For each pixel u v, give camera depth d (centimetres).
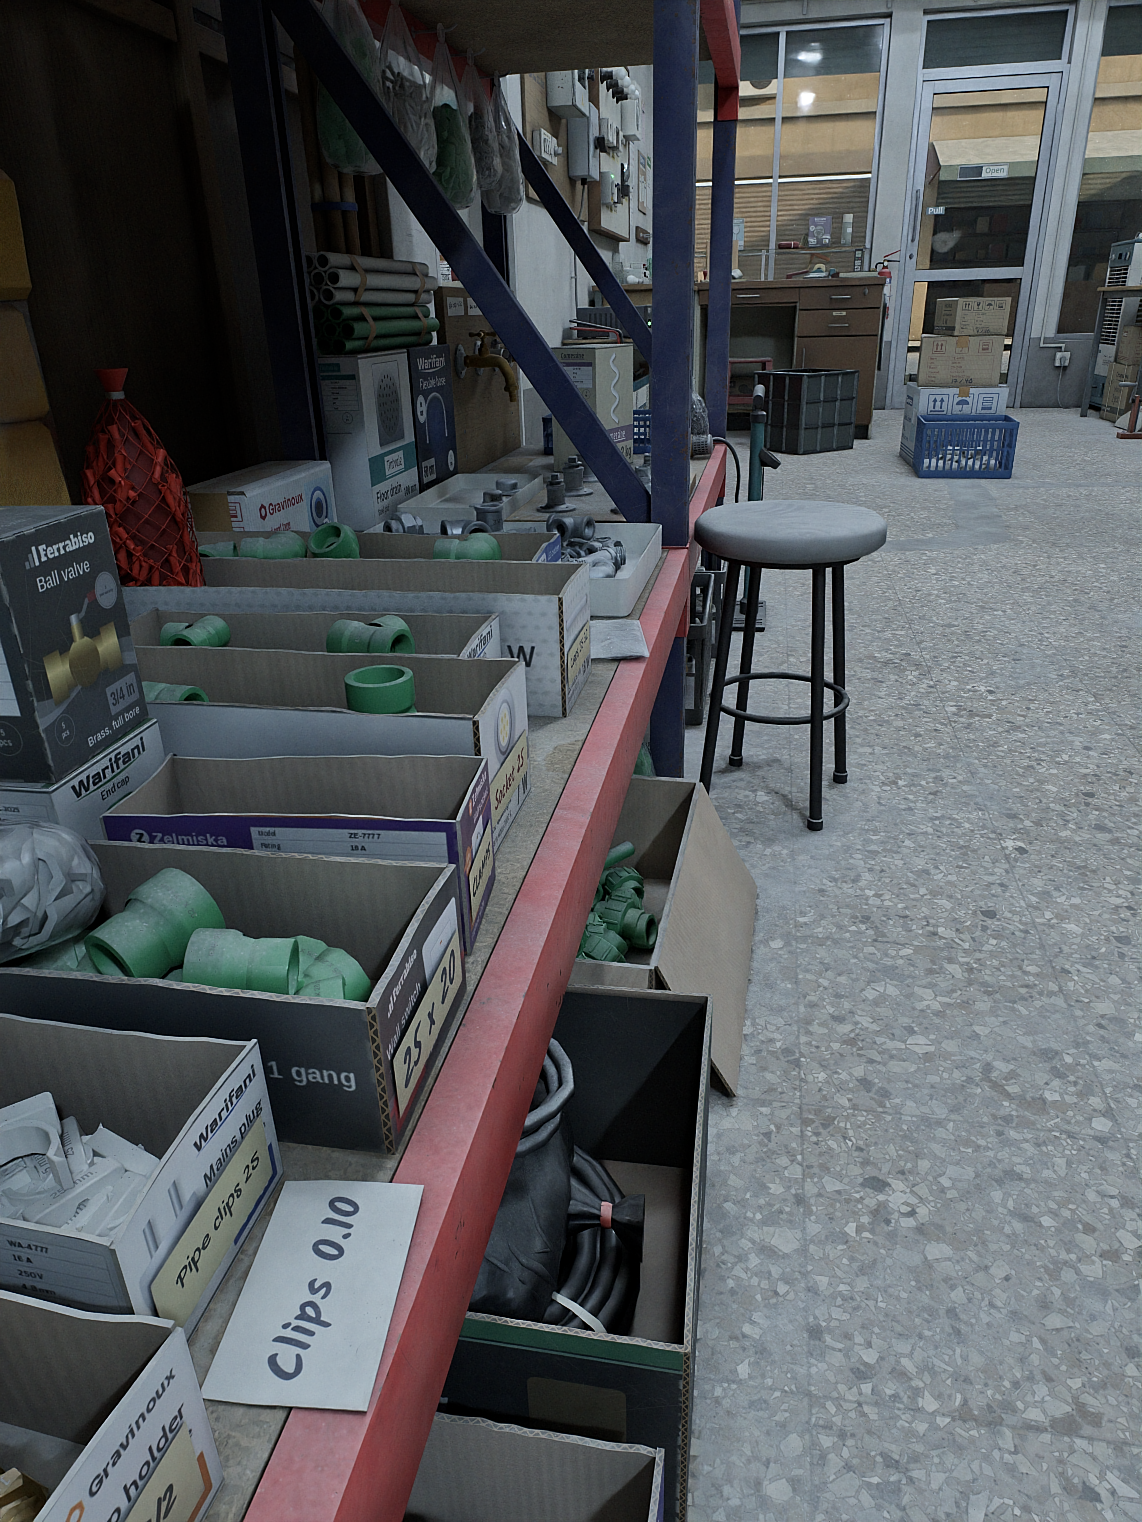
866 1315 79.2
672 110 120.5
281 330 139.5
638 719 91.7
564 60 213.0
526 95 338.7
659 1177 91.8
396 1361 32.9
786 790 165.3
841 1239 85.7
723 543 138.7
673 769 156.4
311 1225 37.2
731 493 429.7
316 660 69.8
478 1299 66.1
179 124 157.5
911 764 173.3
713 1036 101.3
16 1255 30.4
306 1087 39.9
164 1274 31.6
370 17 160.1
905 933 127.0
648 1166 93.1
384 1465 32.3
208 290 167.2
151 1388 25.6
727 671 220.0
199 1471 27.9
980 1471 68.4
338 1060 39.0
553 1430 61.0
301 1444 30.3
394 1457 33.2
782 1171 92.6
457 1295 40.0
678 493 138.9
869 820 154.9
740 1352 76.7
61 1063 39.2
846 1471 68.7
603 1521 57.1
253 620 83.1
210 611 86.4
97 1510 24.0
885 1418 71.9
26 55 125.8
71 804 52.8
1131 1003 113.2
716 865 124.0
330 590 83.6
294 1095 40.2
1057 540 329.8
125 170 145.8
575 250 238.5
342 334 148.5
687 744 183.8
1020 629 242.2
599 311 416.9
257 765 58.3
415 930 42.8
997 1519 65.7
